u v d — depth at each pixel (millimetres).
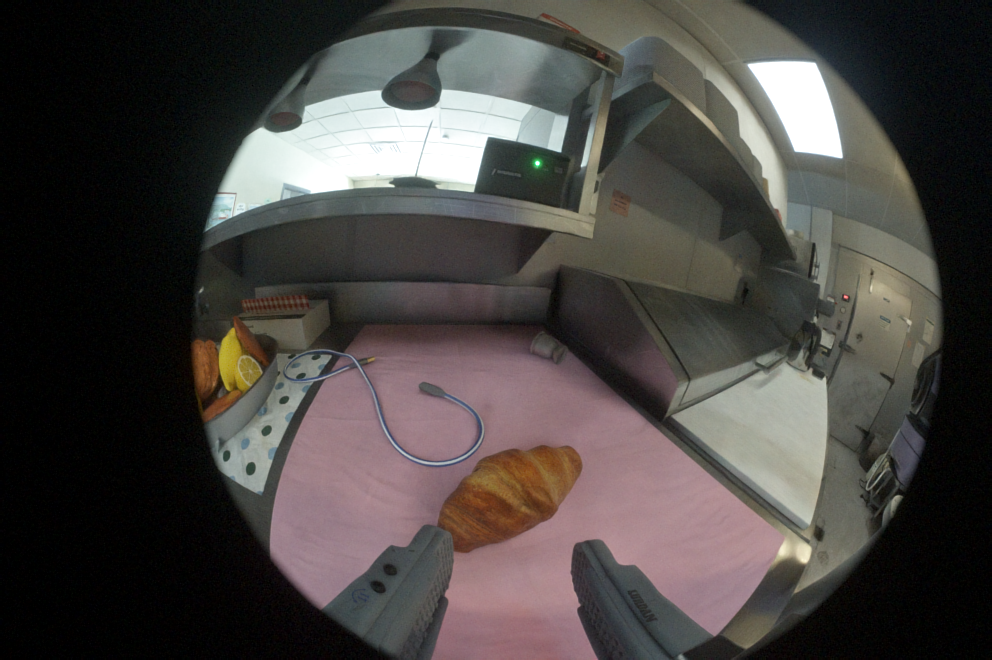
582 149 546
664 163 681
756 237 1149
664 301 462
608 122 511
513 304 591
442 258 506
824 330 1723
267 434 80
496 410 277
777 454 230
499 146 306
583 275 528
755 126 867
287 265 275
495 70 317
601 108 324
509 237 565
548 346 418
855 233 1124
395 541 88
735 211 865
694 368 342
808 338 643
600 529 146
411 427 208
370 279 430
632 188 666
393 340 379
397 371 295
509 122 2093
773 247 1165
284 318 206
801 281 886
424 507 129
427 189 257
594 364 491
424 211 269
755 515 138
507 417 269
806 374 641
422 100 286
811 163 946
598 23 300
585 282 521
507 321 601
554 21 201
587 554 56
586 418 296
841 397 1364
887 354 758
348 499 98
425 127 1958
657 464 226
